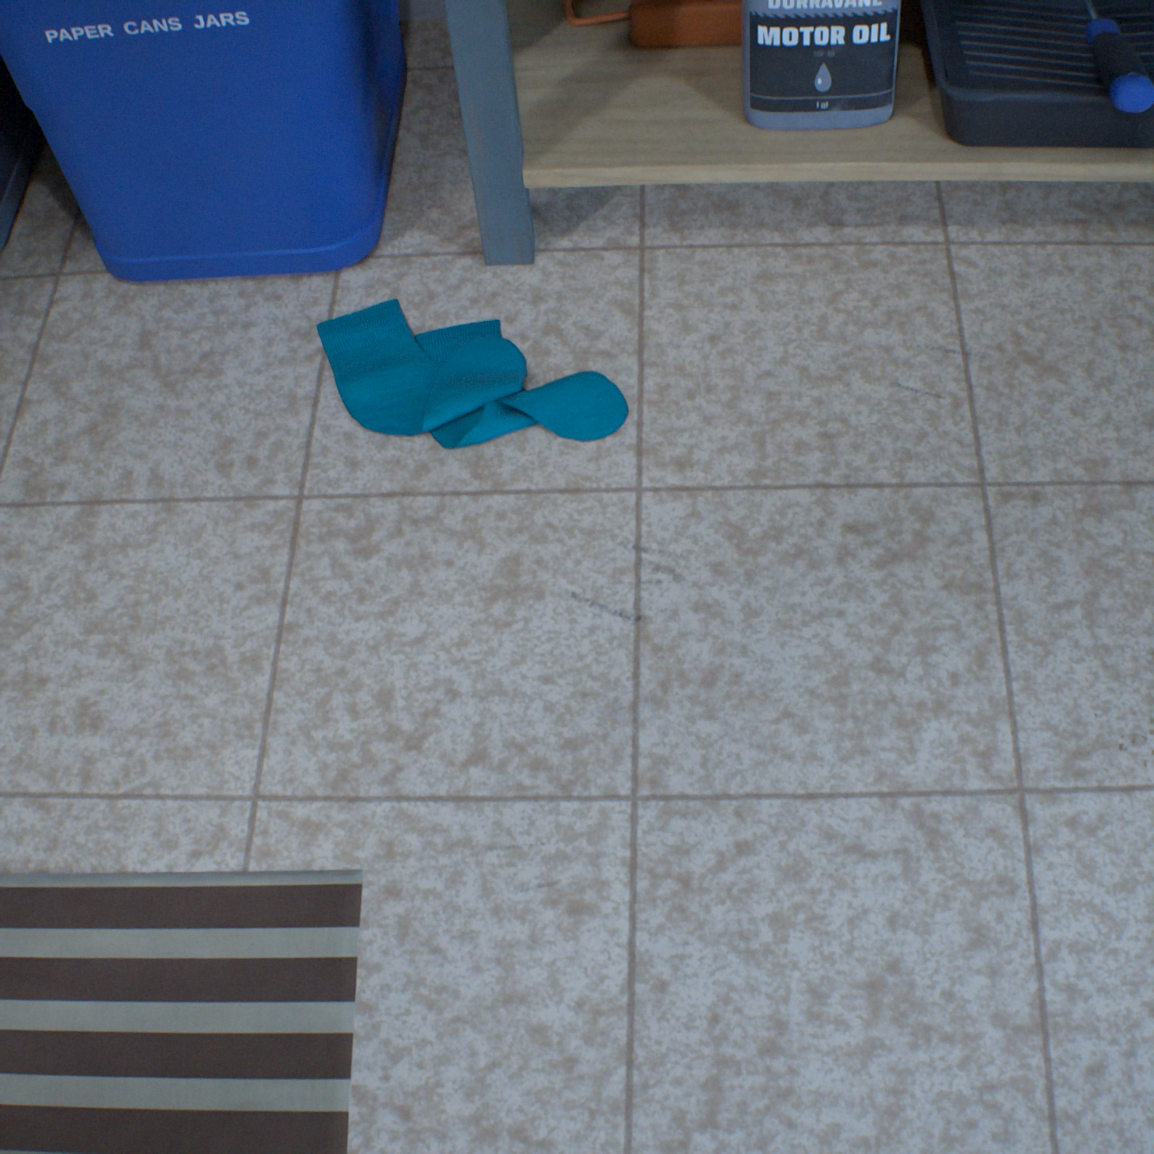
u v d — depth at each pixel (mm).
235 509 1251
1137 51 1271
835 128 1295
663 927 1041
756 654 1149
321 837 1092
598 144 1305
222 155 1263
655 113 1322
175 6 1134
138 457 1288
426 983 1030
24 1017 1026
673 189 1415
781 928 1034
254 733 1140
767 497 1223
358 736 1134
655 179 1296
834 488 1224
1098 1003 989
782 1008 1005
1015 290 1324
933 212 1380
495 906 1057
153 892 1072
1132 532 1184
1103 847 1047
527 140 1314
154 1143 975
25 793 1125
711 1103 974
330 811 1103
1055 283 1326
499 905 1057
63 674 1178
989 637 1143
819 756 1101
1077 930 1017
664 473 1242
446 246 1394
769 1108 969
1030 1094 960
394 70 1457
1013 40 1288
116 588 1218
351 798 1107
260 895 1067
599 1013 1011
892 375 1281
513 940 1043
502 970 1032
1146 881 1031
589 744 1118
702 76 1346
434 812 1097
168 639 1189
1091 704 1107
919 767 1091
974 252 1351
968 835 1060
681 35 1357
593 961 1031
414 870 1074
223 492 1262
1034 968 1005
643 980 1022
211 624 1194
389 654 1169
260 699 1155
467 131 1258
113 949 1050
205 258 1360
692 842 1072
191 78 1193
